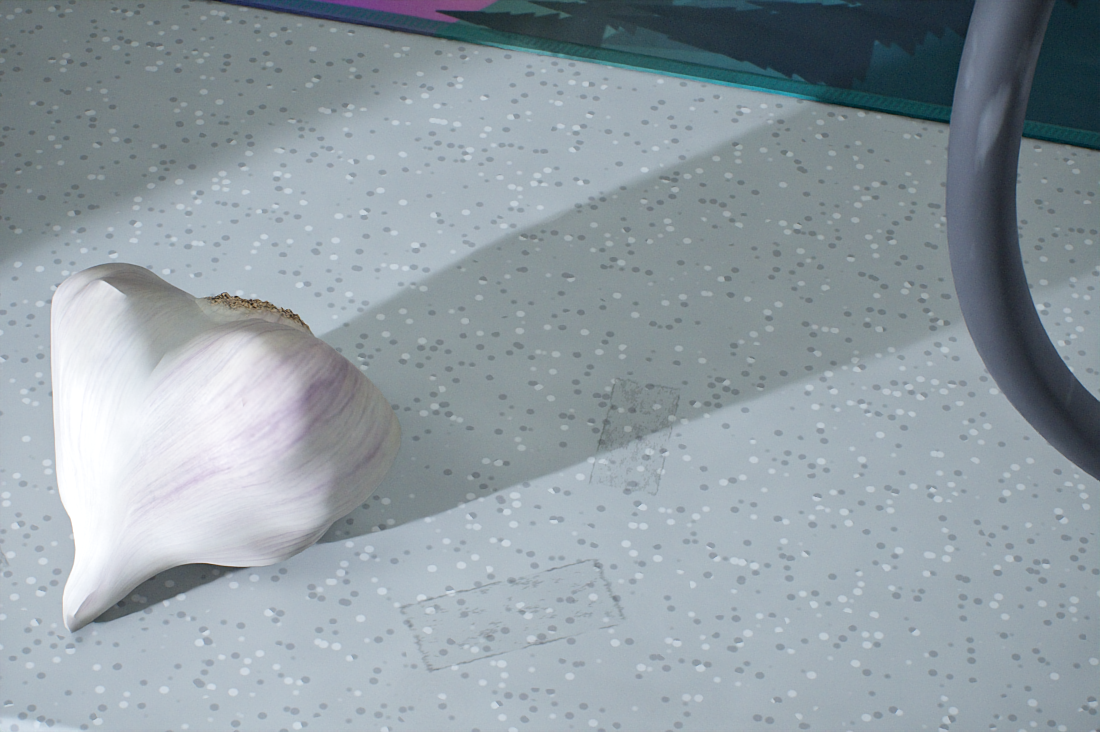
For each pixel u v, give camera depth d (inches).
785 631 24.21
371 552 24.56
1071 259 27.26
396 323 26.32
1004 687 23.92
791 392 25.99
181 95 28.19
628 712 23.59
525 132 28.06
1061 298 26.92
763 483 25.27
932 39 29.15
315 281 26.62
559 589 24.38
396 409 25.64
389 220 27.18
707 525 24.93
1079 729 23.67
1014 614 24.43
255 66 28.51
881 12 29.39
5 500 24.75
